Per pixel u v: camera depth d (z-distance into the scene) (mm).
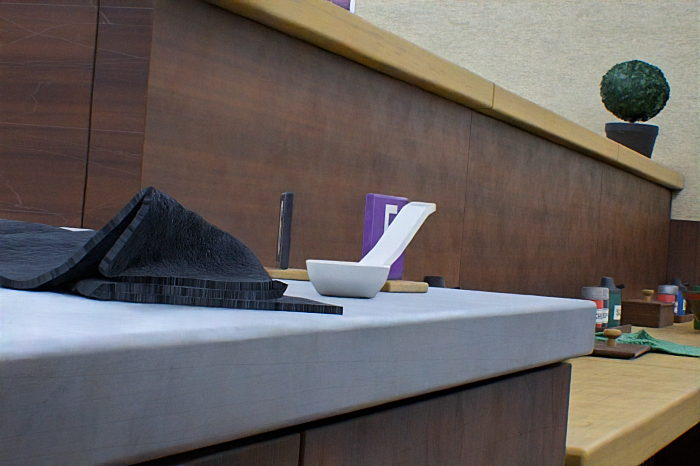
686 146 4407
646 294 3644
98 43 1351
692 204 4398
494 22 4585
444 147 2206
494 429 964
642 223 3946
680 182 4333
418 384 765
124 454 474
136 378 478
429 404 823
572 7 4516
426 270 2164
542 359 1033
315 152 1726
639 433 1464
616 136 4211
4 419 408
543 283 2887
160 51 1353
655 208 4137
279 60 1609
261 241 1598
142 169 1337
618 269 3654
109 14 1348
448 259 2266
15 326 468
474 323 858
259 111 1569
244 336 556
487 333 888
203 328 531
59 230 814
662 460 4405
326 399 641
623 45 4469
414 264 2108
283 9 1527
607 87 4216
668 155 4422
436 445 842
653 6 4446
